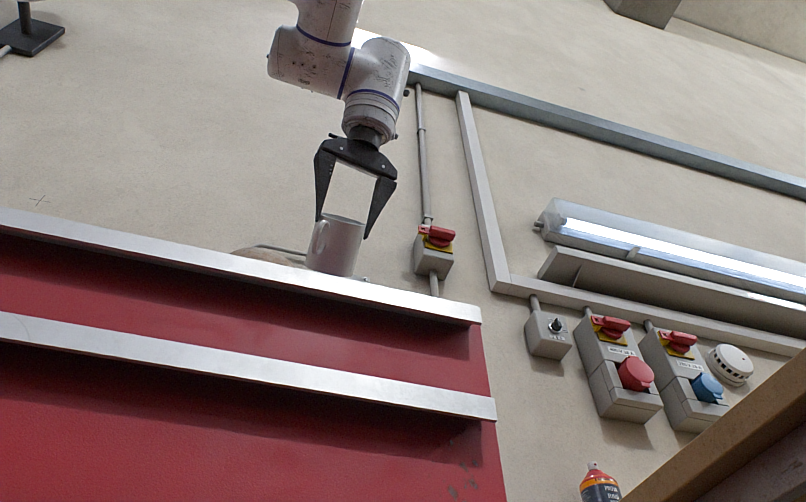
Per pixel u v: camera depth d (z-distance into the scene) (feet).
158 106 5.099
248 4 7.619
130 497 1.092
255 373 1.288
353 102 3.228
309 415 1.343
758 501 2.113
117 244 1.452
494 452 1.424
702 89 11.720
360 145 3.193
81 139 4.423
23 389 1.185
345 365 1.487
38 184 3.917
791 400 1.945
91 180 4.108
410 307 1.606
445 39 9.051
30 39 5.176
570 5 14.114
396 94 3.304
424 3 10.253
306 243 4.302
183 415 1.249
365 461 1.298
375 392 1.349
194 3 7.094
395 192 5.215
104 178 4.166
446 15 10.099
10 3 5.693
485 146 6.529
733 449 2.135
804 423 2.011
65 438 1.137
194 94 5.444
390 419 1.404
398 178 5.417
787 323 5.244
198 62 5.955
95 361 1.282
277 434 1.282
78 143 4.376
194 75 5.721
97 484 1.091
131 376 1.281
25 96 4.620
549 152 6.950
